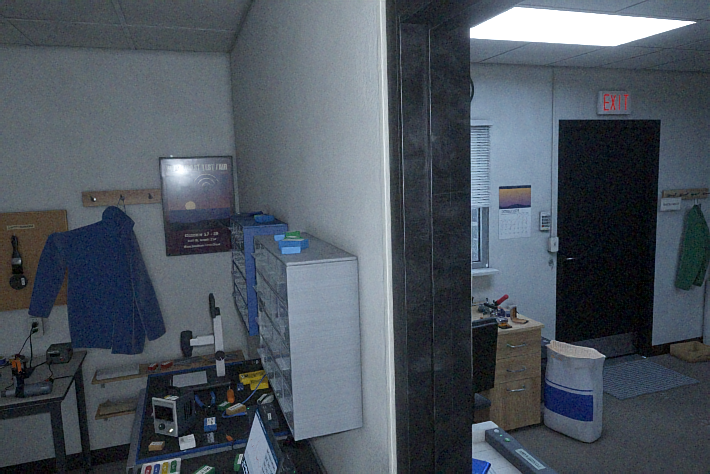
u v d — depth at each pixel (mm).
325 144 1331
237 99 3087
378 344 1059
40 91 2987
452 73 882
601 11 2629
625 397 3978
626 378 4332
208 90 3287
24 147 2991
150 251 3275
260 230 1844
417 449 938
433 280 899
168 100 3216
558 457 3221
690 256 4702
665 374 4387
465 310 941
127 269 3167
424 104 871
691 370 4466
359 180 1099
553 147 4188
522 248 4208
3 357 3016
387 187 934
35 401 2519
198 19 2556
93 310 3135
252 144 2612
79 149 3084
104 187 3150
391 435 992
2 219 2975
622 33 3085
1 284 3008
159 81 3188
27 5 2270
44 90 2993
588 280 4575
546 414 3564
